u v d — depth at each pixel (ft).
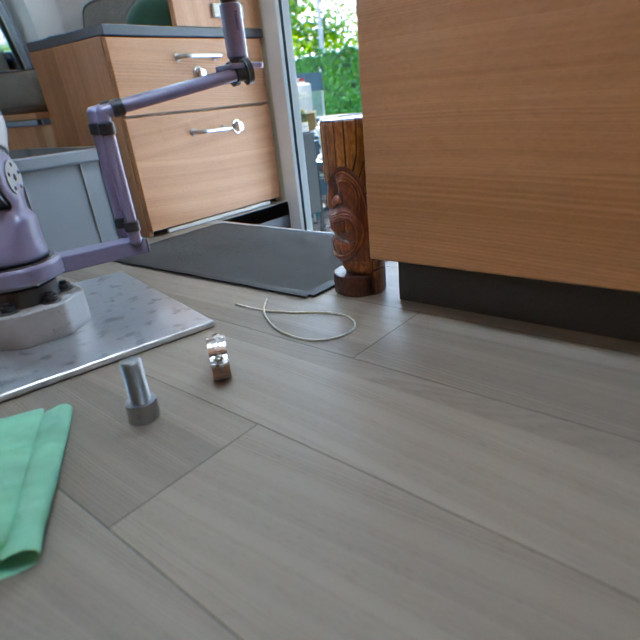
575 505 1.214
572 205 1.689
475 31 1.686
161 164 4.139
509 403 1.607
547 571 1.064
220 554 1.182
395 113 1.964
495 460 1.377
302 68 26.313
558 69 1.579
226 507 1.314
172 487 1.405
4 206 2.219
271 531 1.227
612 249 1.663
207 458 1.502
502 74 1.681
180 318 2.440
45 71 4.292
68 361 2.125
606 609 0.986
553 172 1.689
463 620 0.986
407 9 1.799
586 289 1.918
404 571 1.093
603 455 1.359
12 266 2.245
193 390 1.871
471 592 1.036
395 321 2.249
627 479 1.275
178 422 1.690
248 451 1.511
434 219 2.019
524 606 1.000
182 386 1.906
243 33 2.712
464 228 1.953
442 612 1.004
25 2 5.575
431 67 1.817
